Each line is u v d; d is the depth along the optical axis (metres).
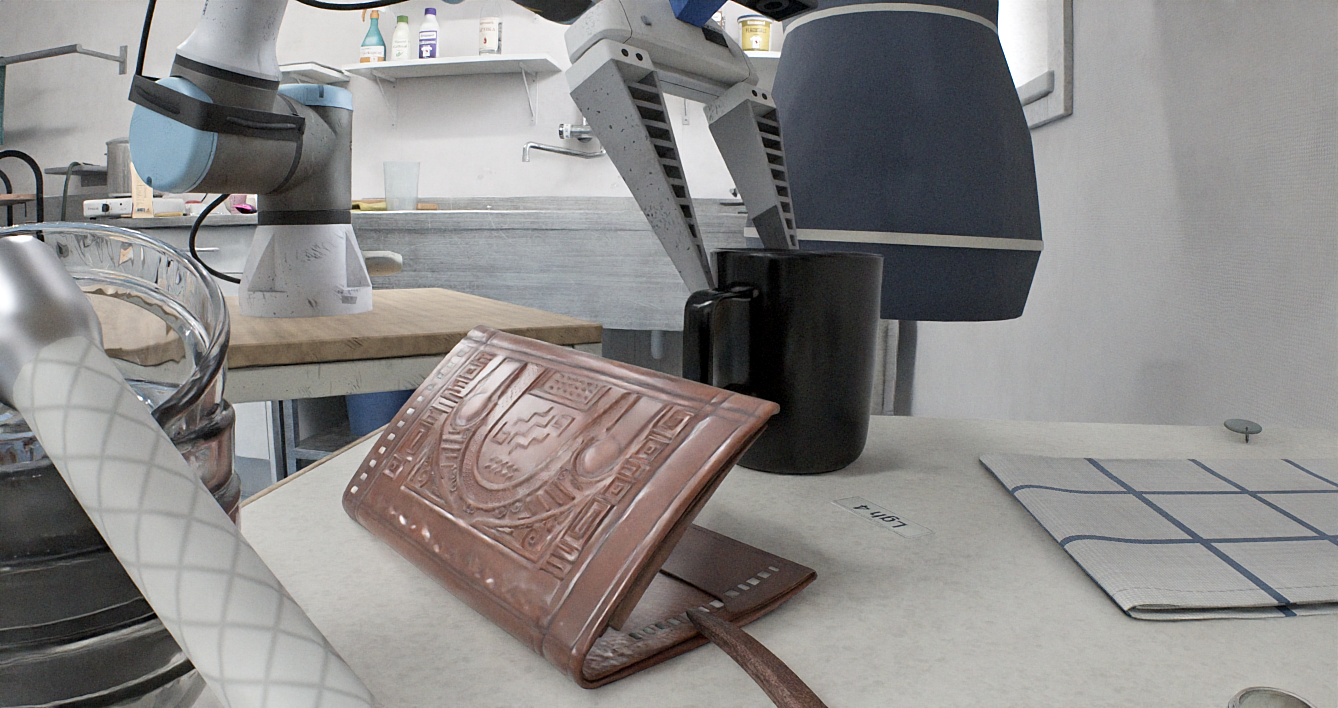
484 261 2.228
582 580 0.211
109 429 0.111
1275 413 0.550
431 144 2.830
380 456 0.310
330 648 0.108
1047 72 1.041
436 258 2.246
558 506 0.235
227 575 0.106
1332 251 0.480
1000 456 0.391
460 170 2.829
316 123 0.690
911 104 0.589
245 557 0.110
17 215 3.118
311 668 0.102
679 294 2.170
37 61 3.016
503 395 0.293
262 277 0.704
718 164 2.709
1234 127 0.610
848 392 0.380
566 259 2.197
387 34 2.794
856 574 0.274
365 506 0.295
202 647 0.101
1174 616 0.226
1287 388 0.535
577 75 0.398
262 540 0.285
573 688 0.201
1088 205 0.962
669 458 0.229
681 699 0.197
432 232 2.237
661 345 2.495
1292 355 0.530
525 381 0.293
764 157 0.463
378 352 0.590
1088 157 0.958
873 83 0.603
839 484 0.375
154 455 0.112
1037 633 0.226
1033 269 0.652
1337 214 0.473
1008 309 0.632
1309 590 0.227
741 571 0.261
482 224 2.208
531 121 2.766
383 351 0.592
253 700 0.098
